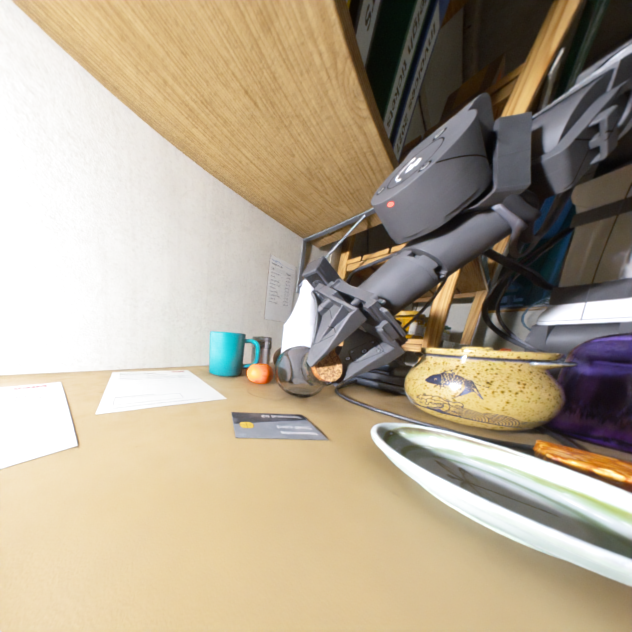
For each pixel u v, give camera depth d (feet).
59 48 1.071
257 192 1.670
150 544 0.273
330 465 0.461
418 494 0.408
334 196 1.681
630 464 0.564
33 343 1.094
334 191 1.631
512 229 0.645
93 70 1.102
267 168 1.453
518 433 0.789
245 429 0.591
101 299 1.235
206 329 1.723
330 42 0.944
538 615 0.271
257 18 0.899
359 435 0.624
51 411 0.644
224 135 1.268
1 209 0.993
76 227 1.133
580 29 2.649
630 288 1.059
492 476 0.455
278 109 1.135
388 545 0.303
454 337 5.299
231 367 1.310
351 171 1.463
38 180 1.046
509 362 0.719
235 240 1.773
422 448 0.519
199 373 1.380
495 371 0.727
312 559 0.271
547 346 1.233
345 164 1.413
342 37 0.936
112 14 0.945
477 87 2.335
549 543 0.294
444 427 0.762
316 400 0.948
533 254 1.233
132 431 0.546
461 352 0.766
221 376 1.332
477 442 0.505
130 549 0.267
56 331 1.137
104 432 0.534
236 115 1.170
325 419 0.725
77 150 1.113
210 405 0.777
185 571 0.248
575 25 4.101
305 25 0.909
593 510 0.396
